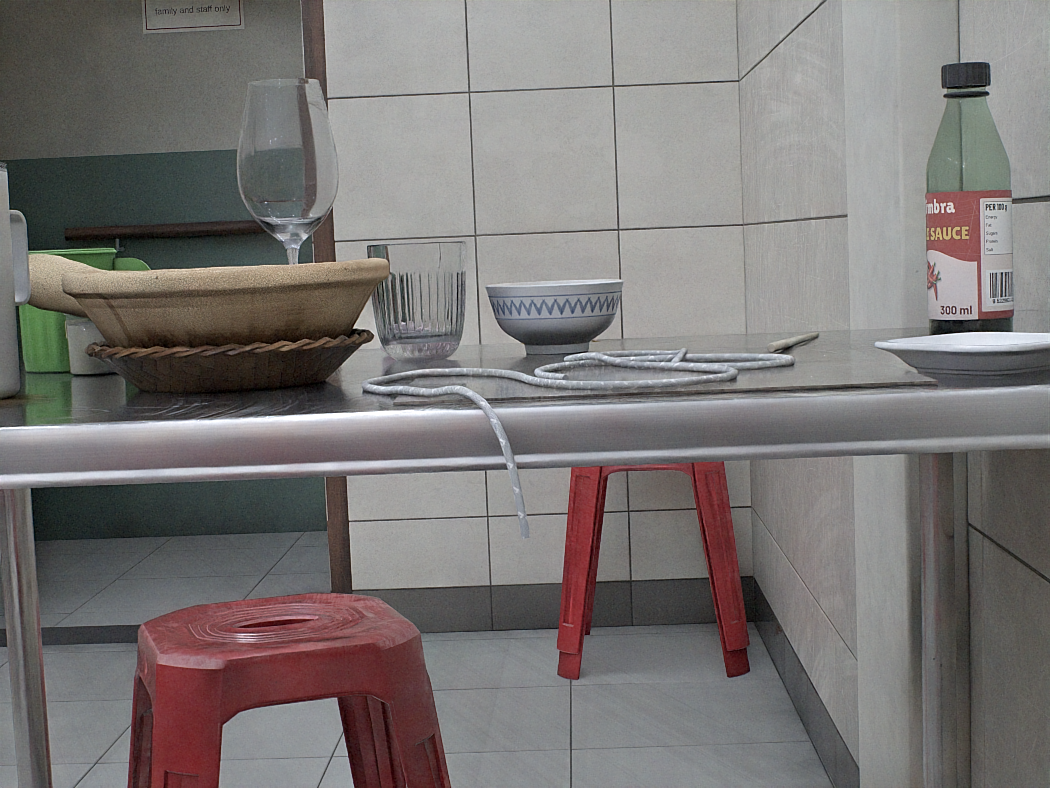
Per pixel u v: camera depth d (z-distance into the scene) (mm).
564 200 3559
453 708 3052
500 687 3183
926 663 1506
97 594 4217
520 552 3632
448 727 2932
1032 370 1023
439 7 3528
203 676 1637
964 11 1529
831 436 938
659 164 3547
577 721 2937
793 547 2920
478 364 1246
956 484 1588
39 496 5050
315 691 1661
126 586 4307
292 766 2744
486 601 3644
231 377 1105
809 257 2589
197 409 999
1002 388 937
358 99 3549
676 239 3561
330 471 943
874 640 1789
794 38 2656
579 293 1330
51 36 4920
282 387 1135
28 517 1504
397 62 3541
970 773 1615
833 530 2451
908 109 1557
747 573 3624
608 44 3526
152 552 4801
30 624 1508
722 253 3561
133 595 4188
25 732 1513
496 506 3623
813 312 2569
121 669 3439
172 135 4939
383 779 1979
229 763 2773
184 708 1643
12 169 4960
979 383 963
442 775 1739
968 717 1609
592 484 3212
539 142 3549
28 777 1517
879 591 1748
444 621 3650
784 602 3079
